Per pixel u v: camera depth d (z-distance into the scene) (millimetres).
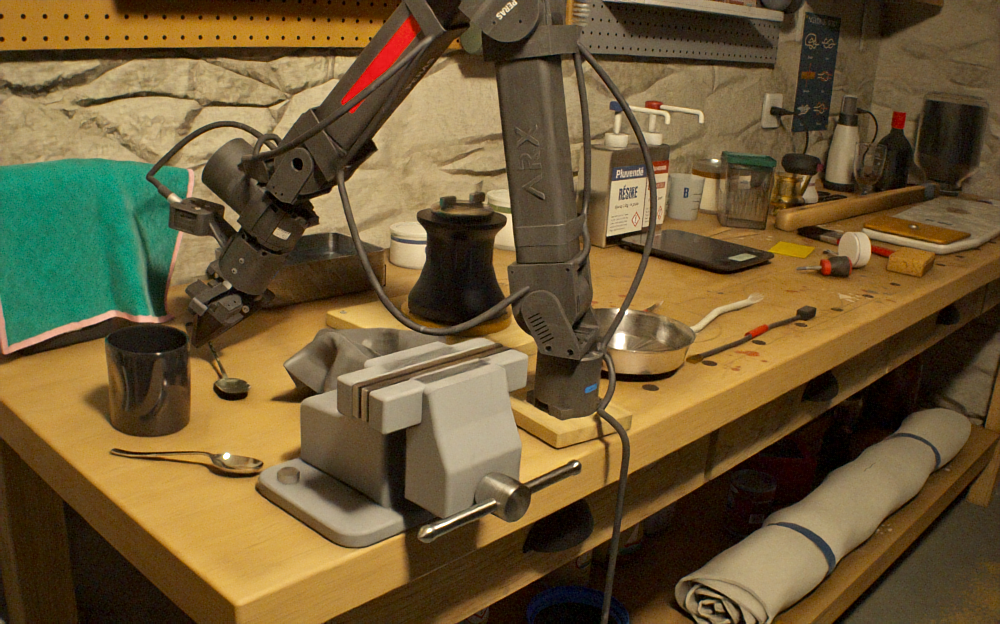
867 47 2702
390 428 637
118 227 1014
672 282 1437
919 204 2241
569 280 839
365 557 678
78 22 1047
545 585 1777
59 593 1128
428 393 648
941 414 2434
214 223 970
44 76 1058
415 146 1521
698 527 2025
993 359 2709
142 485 737
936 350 2828
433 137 1544
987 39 2544
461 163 1606
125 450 786
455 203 1087
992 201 2464
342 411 662
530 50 796
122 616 1331
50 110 1075
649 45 1867
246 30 1214
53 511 1097
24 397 877
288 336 1097
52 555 1109
